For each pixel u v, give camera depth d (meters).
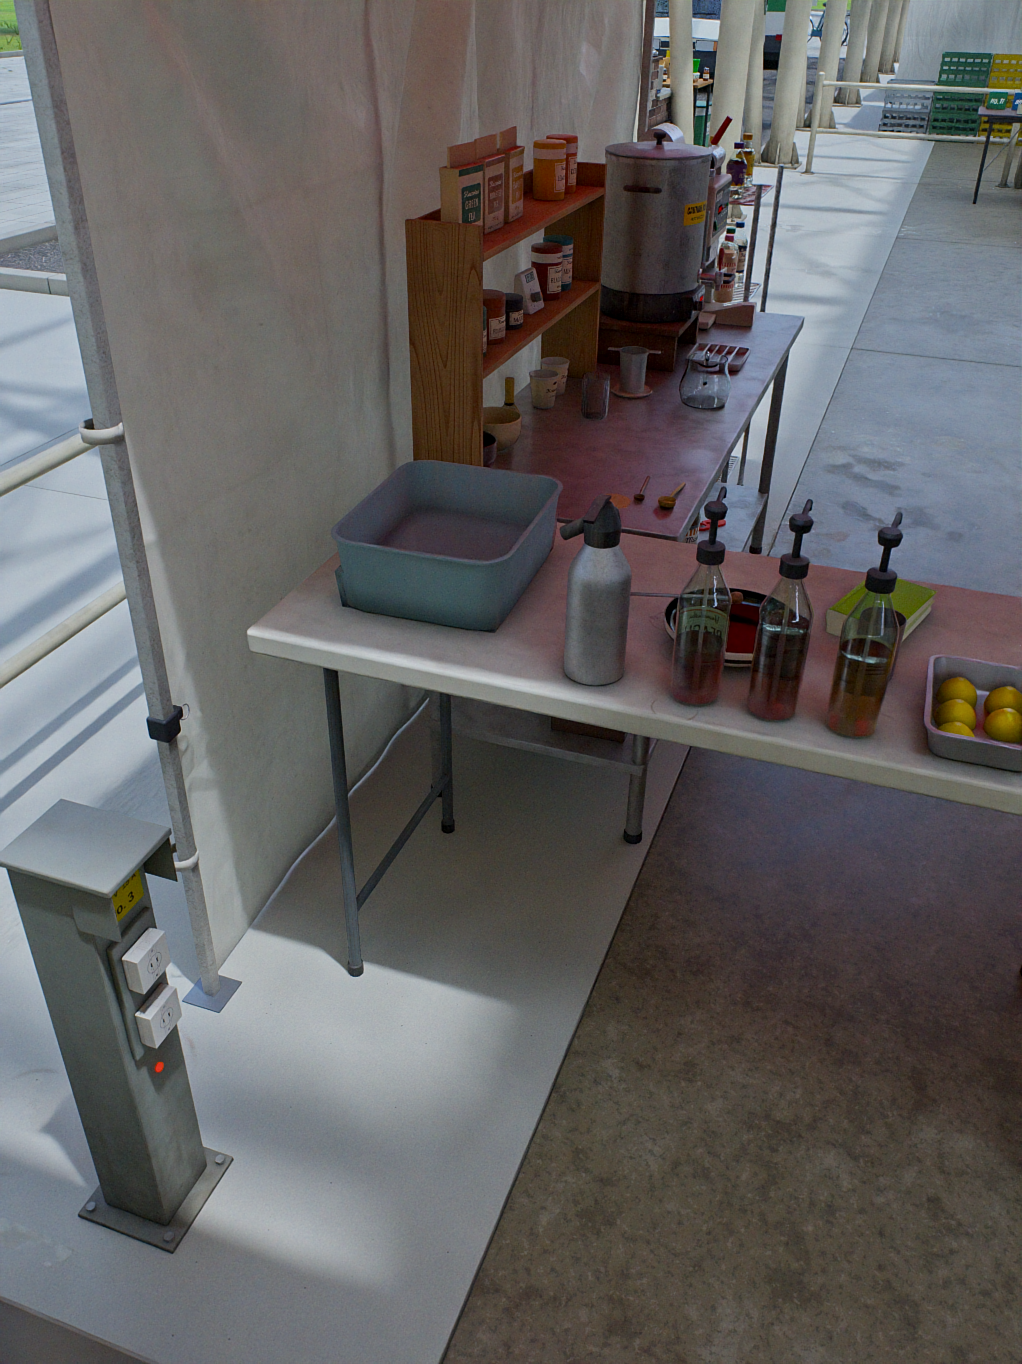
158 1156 1.757
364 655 1.807
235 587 2.124
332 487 2.413
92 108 1.513
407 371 2.649
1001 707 1.663
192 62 1.756
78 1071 1.672
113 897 1.507
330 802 2.681
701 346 3.234
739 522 3.642
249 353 2.050
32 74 1.383
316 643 1.832
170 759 1.932
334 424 2.321
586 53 3.494
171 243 1.779
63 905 1.469
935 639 1.868
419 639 1.846
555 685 1.734
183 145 1.733
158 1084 1.714
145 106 1.658
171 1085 1.752
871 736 1.631
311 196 2.125
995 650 1.841
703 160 2.868
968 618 1.930
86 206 1.530
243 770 2.267
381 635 1.855
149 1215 1.827
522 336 2.437
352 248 2.282
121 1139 1.732
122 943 1.533
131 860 1.458
